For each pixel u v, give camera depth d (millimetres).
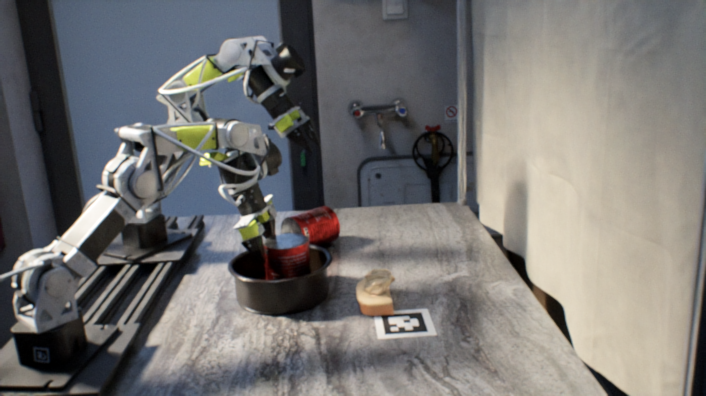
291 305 1143
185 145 989
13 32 2230
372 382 924
